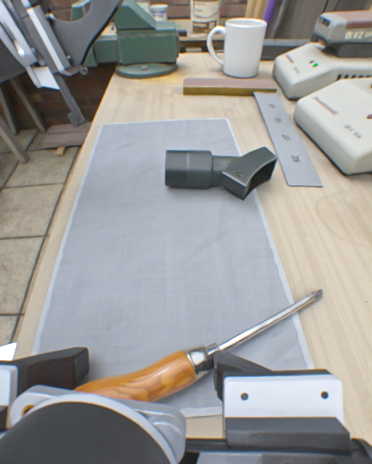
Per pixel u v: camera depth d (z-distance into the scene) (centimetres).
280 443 7.8
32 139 208.7
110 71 191.5
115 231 24.7
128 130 37.2
